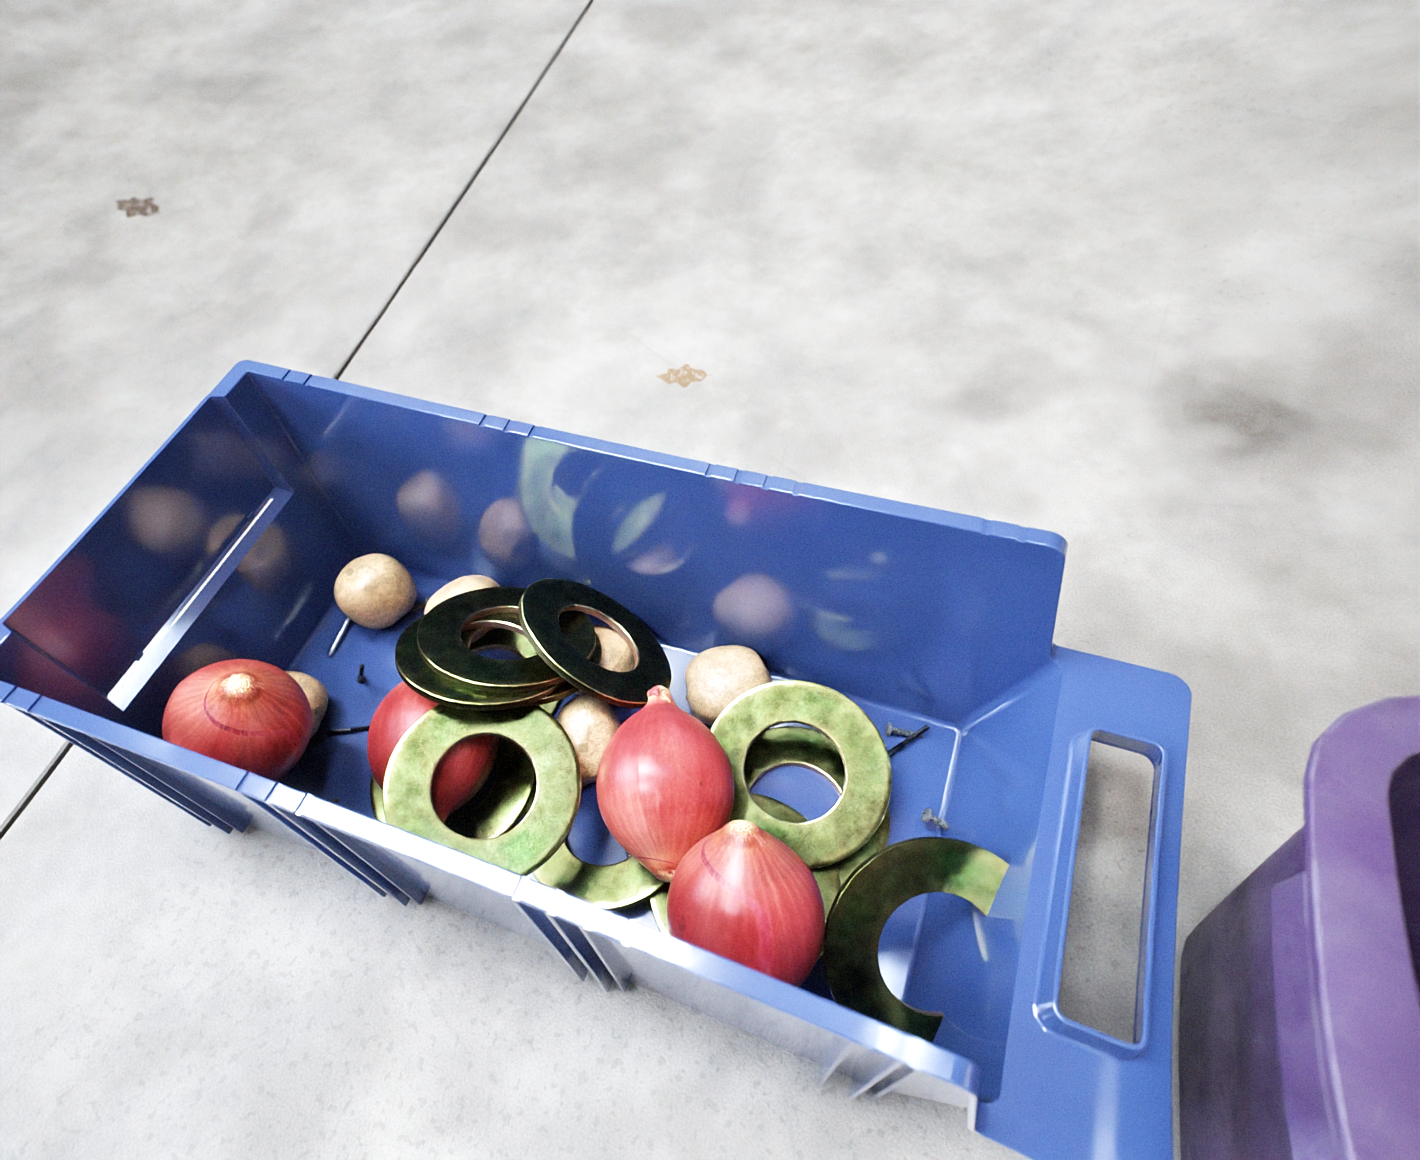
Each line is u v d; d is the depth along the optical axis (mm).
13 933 481
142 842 500
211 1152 411
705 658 477
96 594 423
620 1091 402
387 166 873
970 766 445
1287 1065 255
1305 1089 247
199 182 894
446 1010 430
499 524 489
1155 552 524
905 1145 379
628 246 756
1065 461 569
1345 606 491
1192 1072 364
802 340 664
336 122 930
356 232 816
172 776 426
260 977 451
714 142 826
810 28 914
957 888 368
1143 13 832
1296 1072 251
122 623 441
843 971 365
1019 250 687
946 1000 371
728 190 782
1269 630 488
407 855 304
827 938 365
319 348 729
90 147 949
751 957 344
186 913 474
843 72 861
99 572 421
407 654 445
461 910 456
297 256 806
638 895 430
